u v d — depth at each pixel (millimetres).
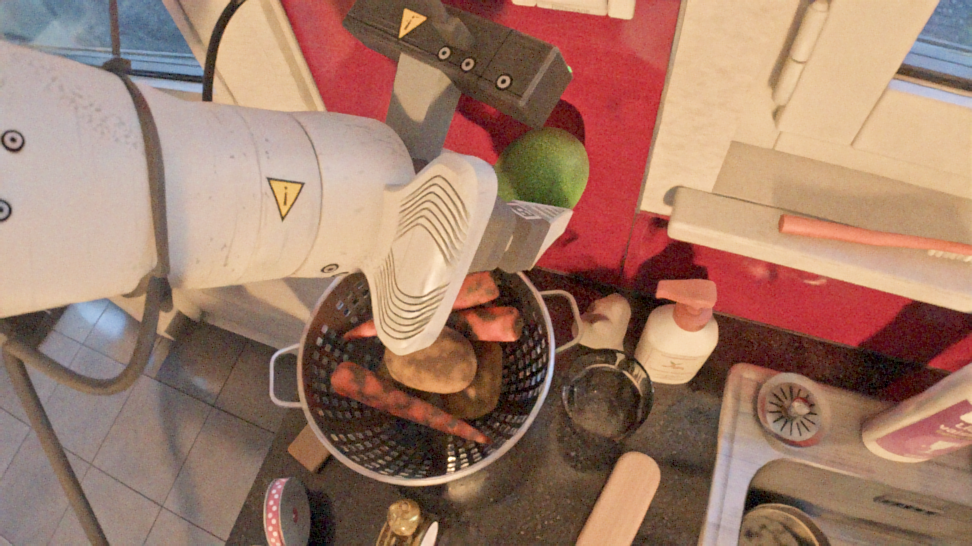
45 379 1659
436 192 202
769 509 593
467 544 491
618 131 414
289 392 1560
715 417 528
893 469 476
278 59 461
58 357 1700
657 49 338
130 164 130
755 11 295
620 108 393
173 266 149
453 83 242
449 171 197
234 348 1653
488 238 265
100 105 124
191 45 536
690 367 505
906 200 417
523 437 539
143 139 135
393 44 242
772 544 615
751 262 492
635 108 388
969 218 402
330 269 220
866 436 486
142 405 1578
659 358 500
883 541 596
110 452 1505
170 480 1448
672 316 469
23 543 1373
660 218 486
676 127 396
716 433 520
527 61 210
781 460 499
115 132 127
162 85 631
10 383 1664
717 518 476
